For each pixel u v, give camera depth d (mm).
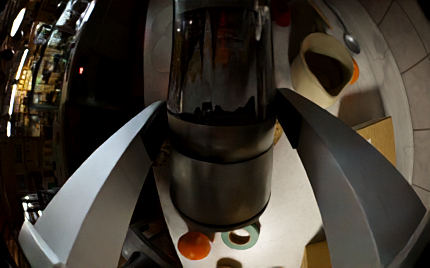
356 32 182
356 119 213
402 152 113
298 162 263
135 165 51
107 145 50
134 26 1824
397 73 98
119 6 1392
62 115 796
